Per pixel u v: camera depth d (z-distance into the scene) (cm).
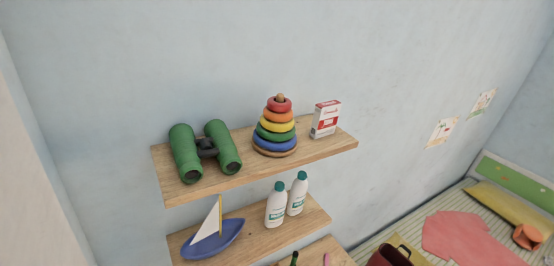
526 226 171.5
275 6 54.5
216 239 68.1
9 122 19.3
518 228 174.3
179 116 55.0
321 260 117.9
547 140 192.2
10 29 34.7
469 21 103.4
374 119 100.1
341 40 69.8
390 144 119.5
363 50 76.7
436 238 171.1
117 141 50.3
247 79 59.7
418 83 105.4
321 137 65.6
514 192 213.4
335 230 135.1
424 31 89.3
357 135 99.0
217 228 66.1
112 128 48.6
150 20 43.4
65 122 43.9
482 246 169.0
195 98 55.0
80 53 40.3
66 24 37.7
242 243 70.3
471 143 202.4
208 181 46.7
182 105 54.1
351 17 67.6
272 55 60.2
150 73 47.5
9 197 17.2
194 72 52.0
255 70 59.7
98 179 52.0
